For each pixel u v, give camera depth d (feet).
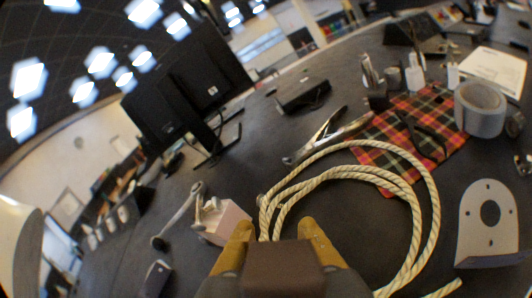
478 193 0.308
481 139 0.401
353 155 0.931
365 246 0.531
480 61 0.573
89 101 11.987
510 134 0.229
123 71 14.429
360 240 0.562
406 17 1.513
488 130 0.346
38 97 3.729
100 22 5.343
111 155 13.839
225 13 21.357
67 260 8.957
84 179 9.439
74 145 9.396
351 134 1.035
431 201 0.467
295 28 35.944
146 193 2.411
